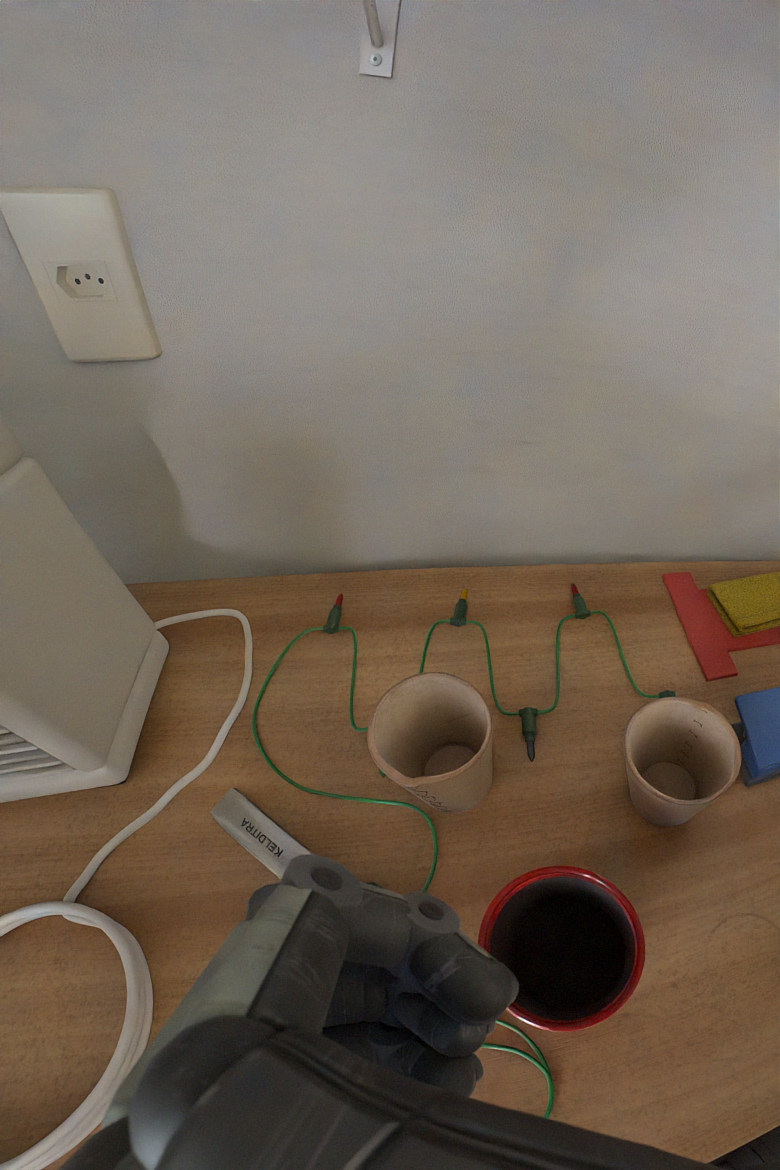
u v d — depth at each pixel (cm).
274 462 25.6
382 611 33.2
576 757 32.4
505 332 29.8
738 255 33.0
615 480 45.3
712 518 55.1
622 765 33.5
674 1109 17.0
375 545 36.6
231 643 23.5
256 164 11.9
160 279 12.1
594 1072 17.2
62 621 9.6
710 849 31.1
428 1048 5.5
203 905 12.4
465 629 36.0
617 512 48.4
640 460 44.9
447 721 26.7
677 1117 16.6
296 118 11.6
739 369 41.7
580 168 23.0
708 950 25.4
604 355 35.2
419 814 24.0
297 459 26.8
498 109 17.6
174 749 16.4
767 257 34.0
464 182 20.2
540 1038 17.6
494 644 36.3
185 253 12.3
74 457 13.4
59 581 9.5
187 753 16.9
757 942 26.9
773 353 41.8
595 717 35.5
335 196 16.2
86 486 15.0
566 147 21.5
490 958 5.7
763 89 22.6
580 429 39.4
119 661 13.6
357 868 19.5
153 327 13.4
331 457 28.6
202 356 17.0
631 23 16.3
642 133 22.7
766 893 29.9
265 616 26.7
